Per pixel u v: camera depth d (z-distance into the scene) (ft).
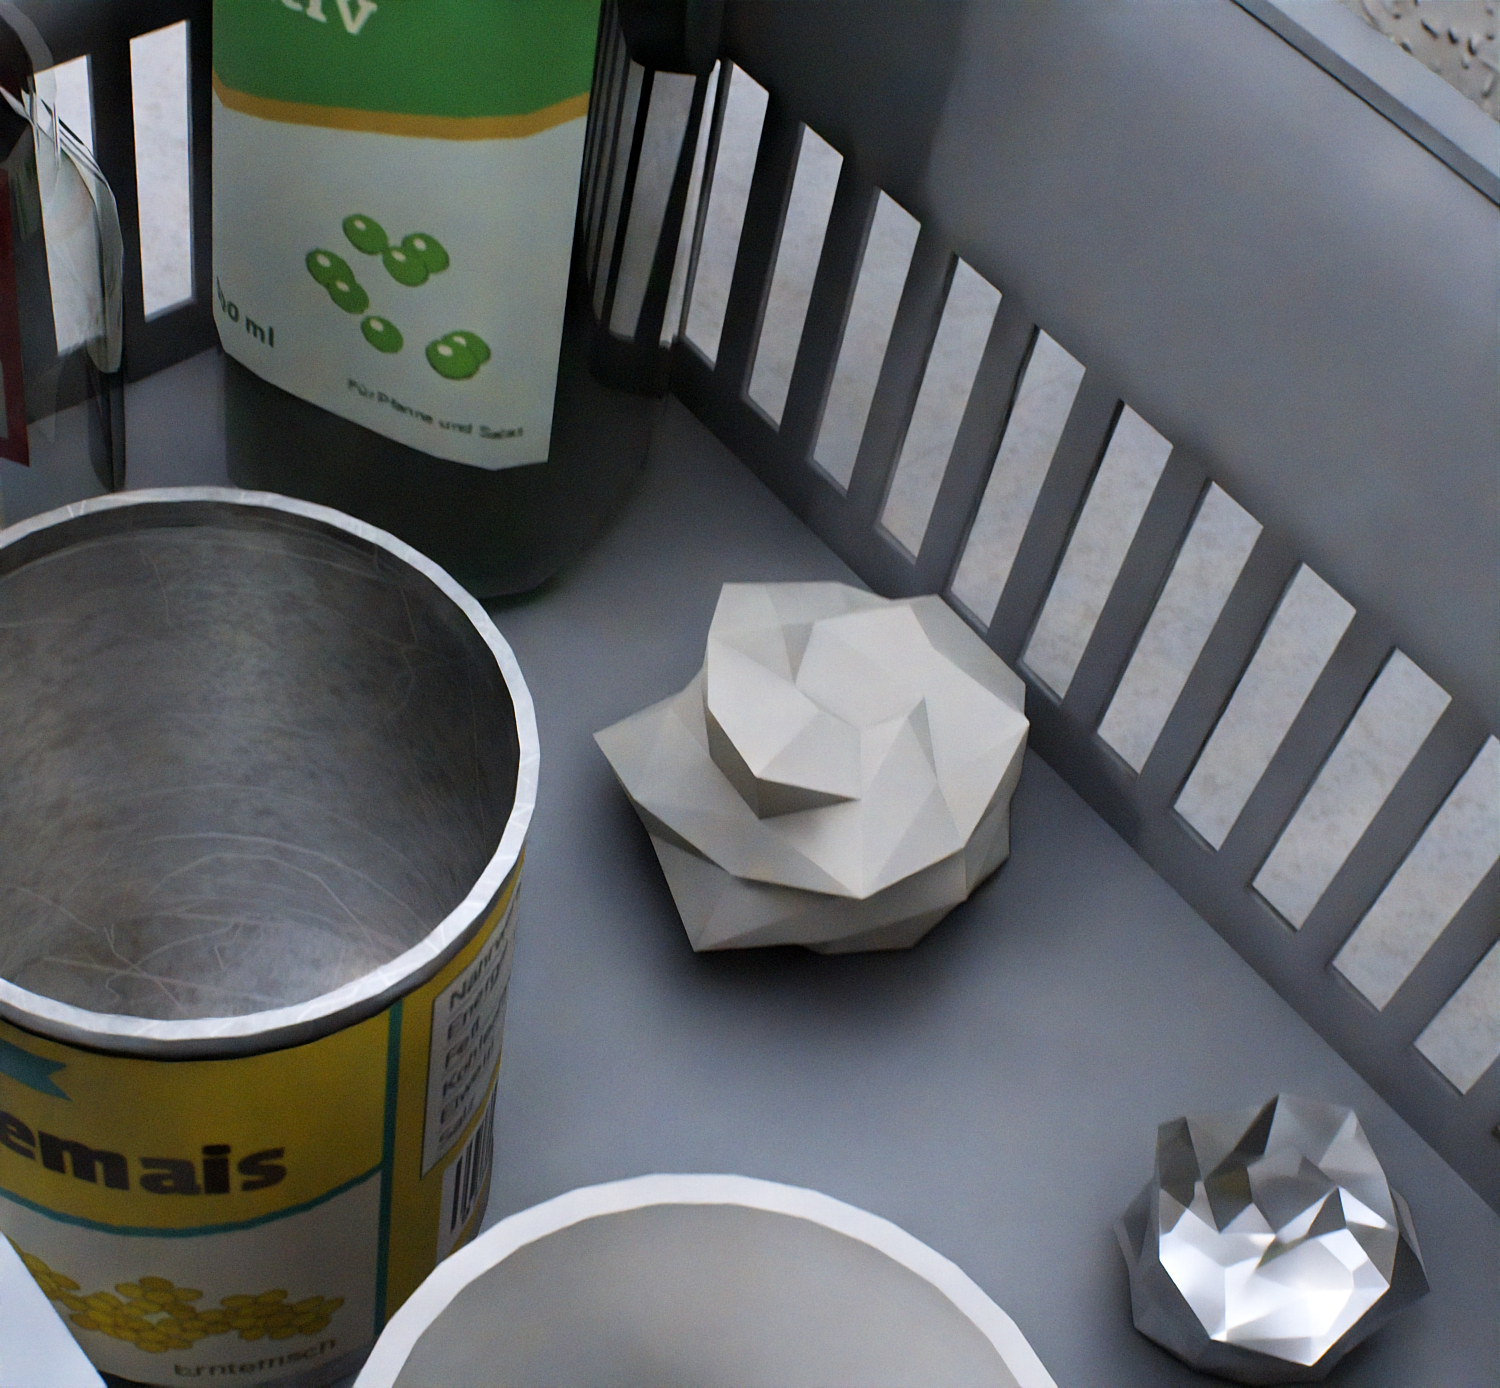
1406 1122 1.233
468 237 1.177
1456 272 1.051
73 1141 0.915
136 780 1.129
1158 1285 1.092
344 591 1.037
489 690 1.000
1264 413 1.157
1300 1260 1.077
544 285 1.200
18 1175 0.950
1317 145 1.083
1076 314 1.225
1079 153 1.188
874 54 1.268
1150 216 1.169
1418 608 1.126
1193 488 1.206
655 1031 1.217
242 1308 1.006
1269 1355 1.067
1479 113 1.043
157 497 1.007
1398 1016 1.215
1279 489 1.165
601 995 1.226
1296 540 1.168
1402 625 1.136
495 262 1.184
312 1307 1.024
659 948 1.246
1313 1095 1.238
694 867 1.214
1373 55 1.059
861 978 1.250
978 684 1.197
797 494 1.431
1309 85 1.075
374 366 1.256
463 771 1.054
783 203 1.364
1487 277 1.039
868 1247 0.911
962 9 1.213
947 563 1.356
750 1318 0.956
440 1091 0.973
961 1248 1.163
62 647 1.047
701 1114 1.191
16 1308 0.640
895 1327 0.927
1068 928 1.284
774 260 1.389
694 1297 0.950
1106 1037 1.245
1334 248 1.095
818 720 1.174
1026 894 1.294
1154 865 1.311
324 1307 1.030
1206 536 1.480
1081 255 1.210
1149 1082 1.232
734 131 1.659
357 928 1.197
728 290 1.561
